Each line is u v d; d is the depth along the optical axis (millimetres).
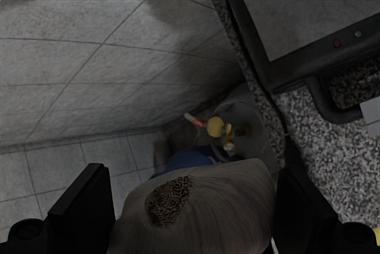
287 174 94
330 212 66
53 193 1123
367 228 60
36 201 1049
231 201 84
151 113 1381
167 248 88
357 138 323
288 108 388
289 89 342
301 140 378
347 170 334
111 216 105
